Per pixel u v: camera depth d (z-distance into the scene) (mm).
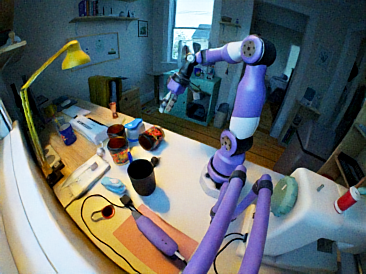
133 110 1853
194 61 386
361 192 99
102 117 834
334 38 759
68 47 365
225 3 1270
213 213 290
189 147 638
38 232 109
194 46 1788
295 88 1498
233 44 251
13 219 102
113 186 427
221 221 114
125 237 322
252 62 219
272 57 204
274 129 2015
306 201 143
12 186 144
